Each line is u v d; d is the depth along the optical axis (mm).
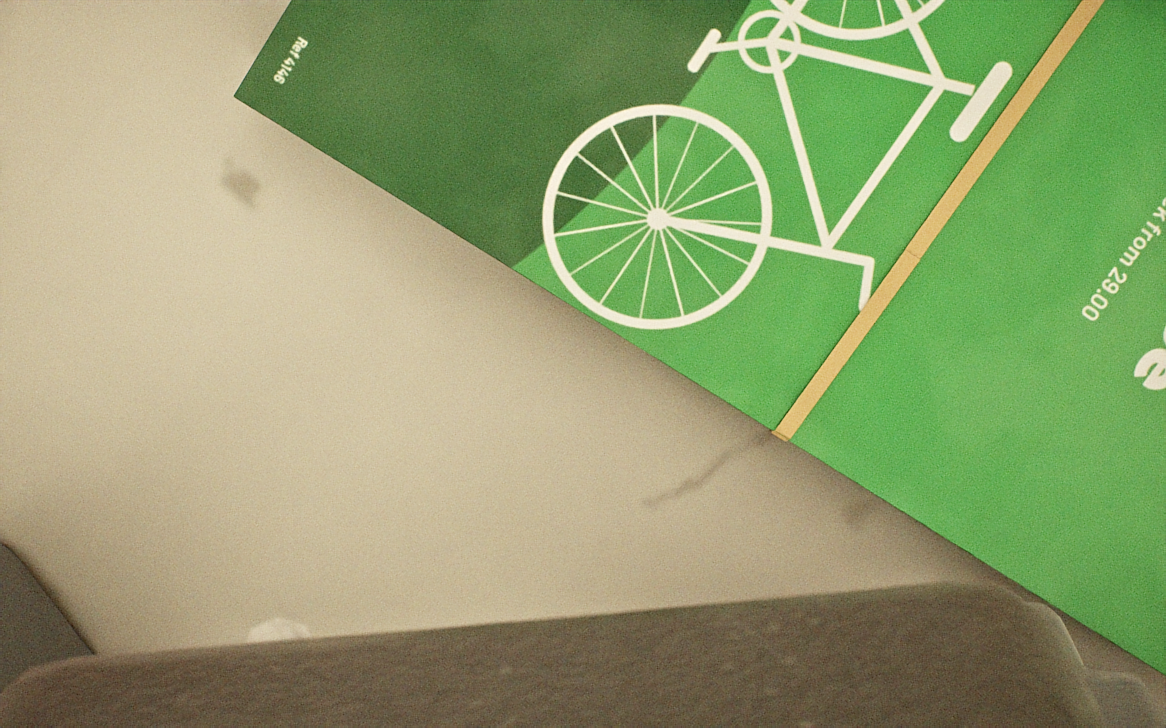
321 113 301
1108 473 328
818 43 301
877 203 310
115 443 350
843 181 309
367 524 358
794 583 366
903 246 313
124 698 52
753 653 51
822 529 362
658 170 307
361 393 349
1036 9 300
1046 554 333
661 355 317
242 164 334
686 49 300
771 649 51
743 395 320
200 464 352
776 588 366
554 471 356
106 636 363
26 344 343
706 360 318
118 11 324
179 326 343
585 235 310
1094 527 331
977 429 324
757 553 363
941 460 326
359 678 52
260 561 359
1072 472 328
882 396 321
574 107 303
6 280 339
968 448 325
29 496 353
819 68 302
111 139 331
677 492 358
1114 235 314
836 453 324
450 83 300
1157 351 321
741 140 306
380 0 295
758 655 51
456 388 349
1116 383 322
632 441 354
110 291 340
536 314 345
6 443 349
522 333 346
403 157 304
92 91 328
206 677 53
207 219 337
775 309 315
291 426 350
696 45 300
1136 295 317
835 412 322
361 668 53
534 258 311
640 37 299
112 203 335
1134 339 320
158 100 329
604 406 352
